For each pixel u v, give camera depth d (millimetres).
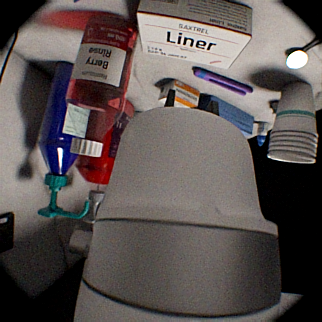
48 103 305
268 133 1040
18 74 299
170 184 59
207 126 74
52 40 239
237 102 370
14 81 294
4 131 296
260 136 460
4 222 309
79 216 349
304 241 1090
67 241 571
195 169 63
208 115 79
